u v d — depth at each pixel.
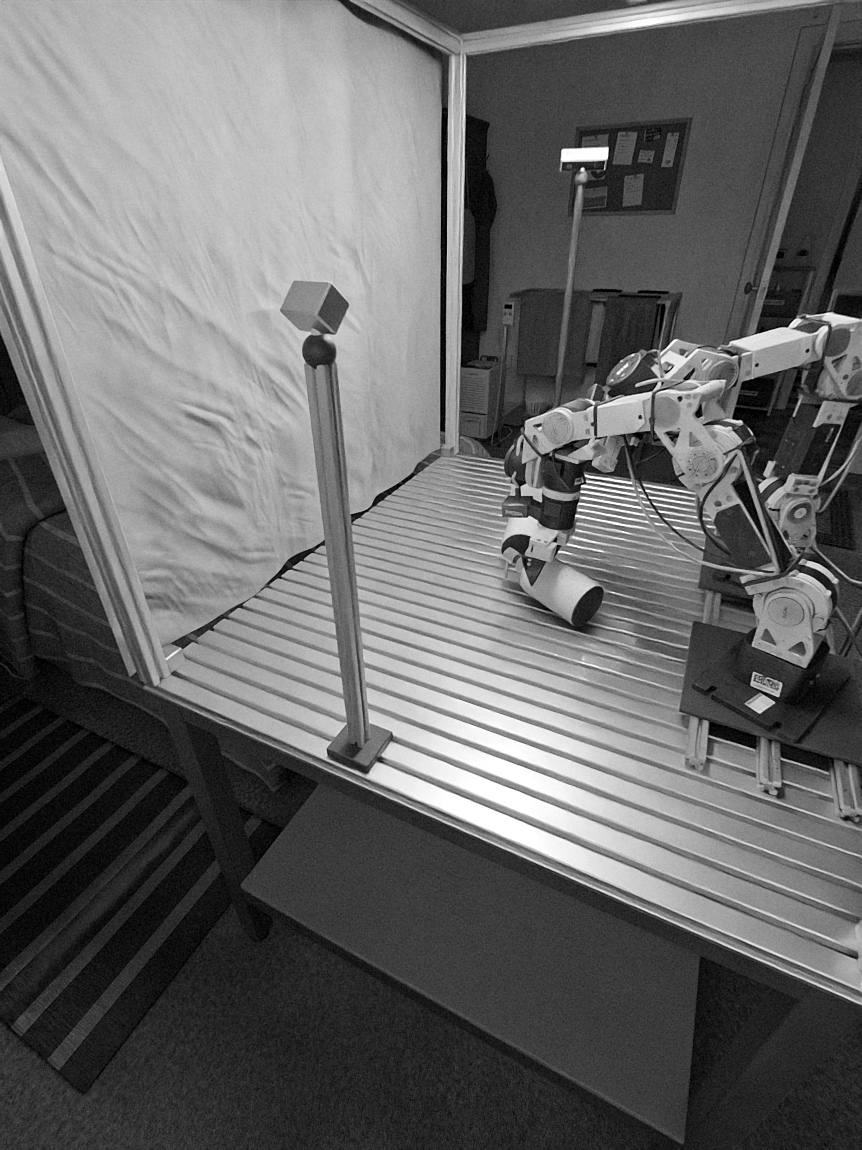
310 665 0.825
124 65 0.596
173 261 0.699
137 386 0.705
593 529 1.164
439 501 1.295
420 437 1.489
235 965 1.133
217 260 0.759
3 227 0.503
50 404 0.574
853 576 2.342
